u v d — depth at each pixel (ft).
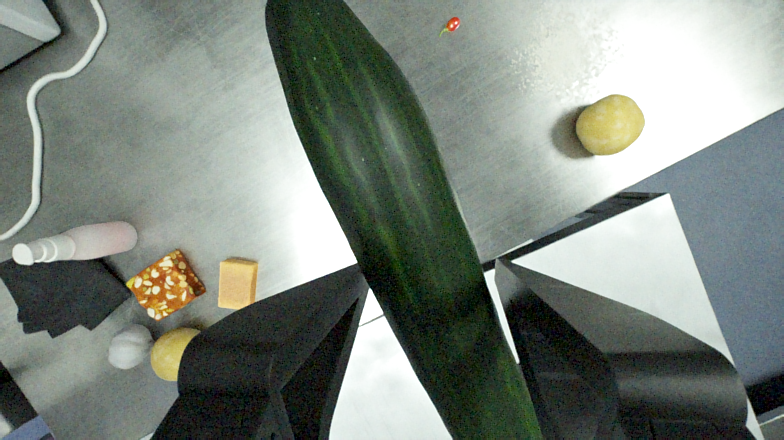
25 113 1.490
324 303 0.324
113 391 1.624
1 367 1.677
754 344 4.534
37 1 1.368
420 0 1.402
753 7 1.378
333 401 0.360
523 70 1.422
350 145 0.316
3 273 1.538
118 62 1.457
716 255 4.418
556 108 1.436
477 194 1.482
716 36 1.392
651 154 1.447
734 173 4.302
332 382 0.355
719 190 4.328
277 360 0.245
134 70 1.459
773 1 1.374
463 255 0.380
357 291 0.424
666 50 1.401
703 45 1.396
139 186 1.513
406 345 0.411
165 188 1.511
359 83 0.311
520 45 1.412
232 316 0.292
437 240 0.358
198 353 0.247
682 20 1.388
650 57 1.405
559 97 1.430
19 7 1.265
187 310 1.571
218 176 1.500
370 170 0.321
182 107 1.471
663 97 1.421
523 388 0.470
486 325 0.414
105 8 1.435
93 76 1.466
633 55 1.406
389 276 0.361
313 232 1.517
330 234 1.516
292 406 0.341
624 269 1.750
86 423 1.645
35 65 1.467
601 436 0.230
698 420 0.207
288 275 1.541
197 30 1.435
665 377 0.209
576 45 1.407
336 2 0.325
